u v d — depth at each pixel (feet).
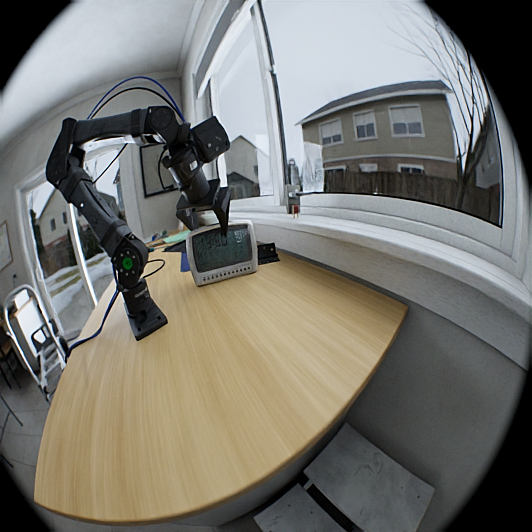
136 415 0.486
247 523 1.254
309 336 0.798
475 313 0.330
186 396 0.583
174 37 2.521
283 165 2.212
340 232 1.073
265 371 0.664
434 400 0.567
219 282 1.482
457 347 0.453
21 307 2.563
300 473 1.601
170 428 0.461
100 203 0.796
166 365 0.726
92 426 0.386
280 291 1.220
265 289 1.274
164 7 1.233
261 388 0.597
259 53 1.556
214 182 1.200
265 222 1.909
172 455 0.377
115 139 0.727
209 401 0.564
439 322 0.589
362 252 1.041
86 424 0.382
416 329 0.752
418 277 0.687
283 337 0.823
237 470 0.348
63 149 0.507
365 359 0.599
